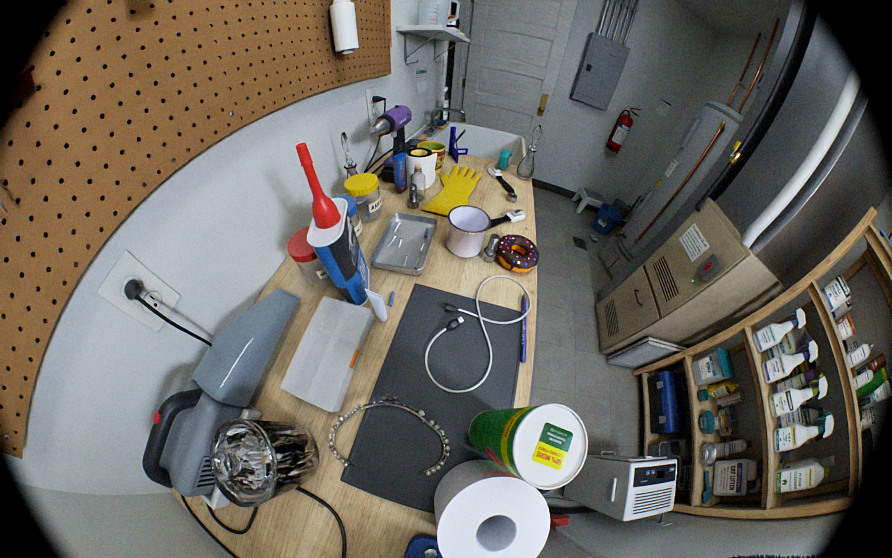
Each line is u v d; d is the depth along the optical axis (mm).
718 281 482
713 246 513
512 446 125
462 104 1762
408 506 207
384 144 713
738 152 311
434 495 218
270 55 187
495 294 408
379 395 294
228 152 224
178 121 119
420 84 784
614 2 587
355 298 354
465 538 130
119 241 99
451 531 134
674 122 1122
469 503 152
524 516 141
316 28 226
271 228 372
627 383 1111
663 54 721
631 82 1081
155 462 84
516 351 344
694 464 436
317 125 388
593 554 245
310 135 382
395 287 405
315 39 240
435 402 294
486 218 426
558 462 117
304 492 196
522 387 311
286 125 311
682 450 634
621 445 885
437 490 214
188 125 135
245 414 218
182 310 210
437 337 352
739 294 454
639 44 777
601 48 924
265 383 282
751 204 326
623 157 1676
